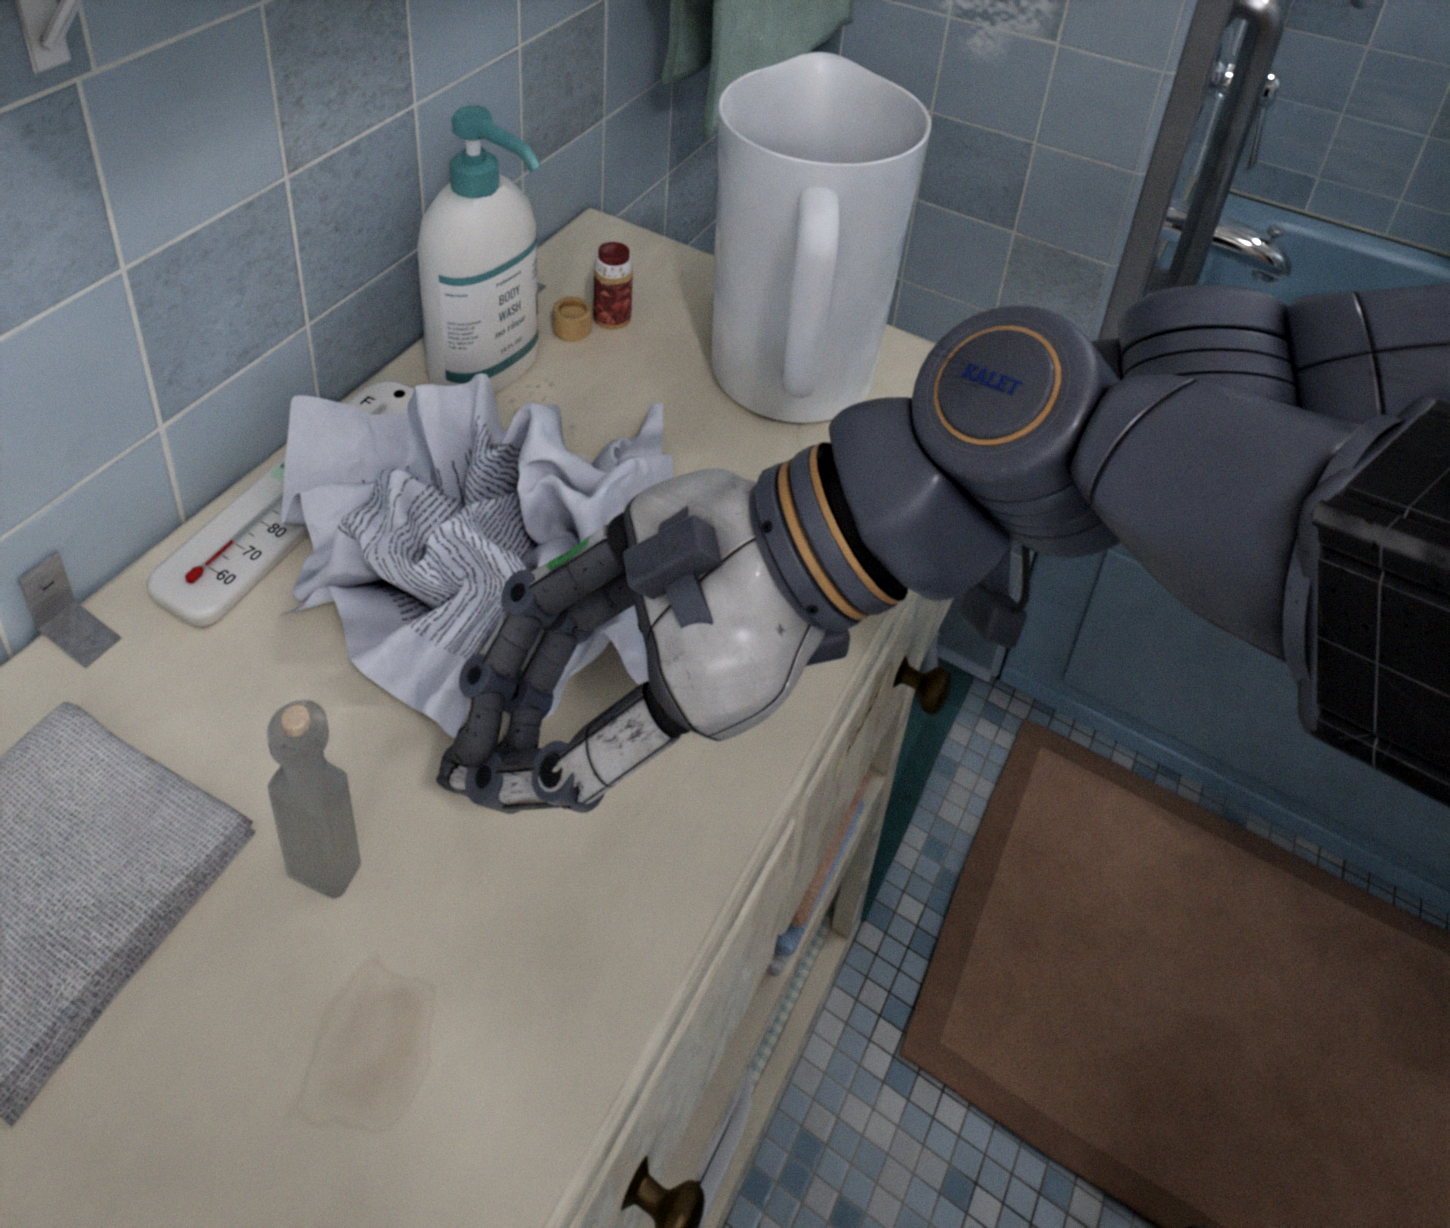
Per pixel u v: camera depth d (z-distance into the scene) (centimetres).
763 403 76.5
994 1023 117.7
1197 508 31.4
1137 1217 105.7
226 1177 42.7
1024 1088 113.3
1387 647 27.5
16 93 52.0
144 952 48.6
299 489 68.0
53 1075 45.2
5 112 51.9
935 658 144.9
